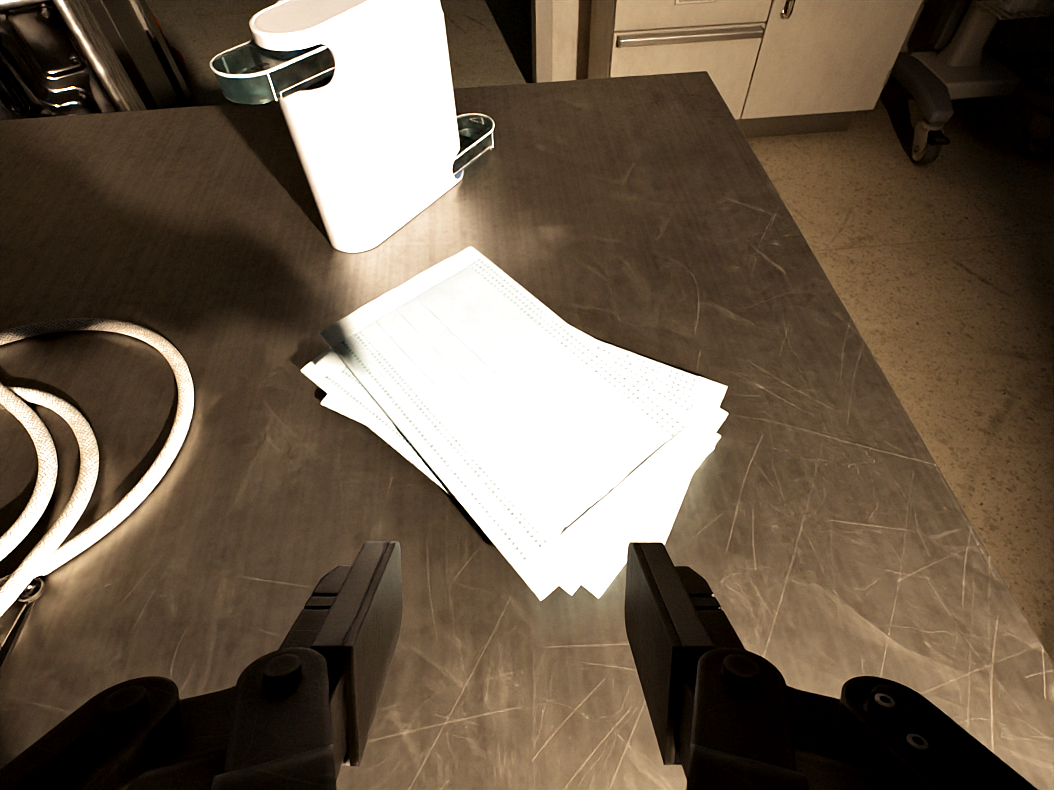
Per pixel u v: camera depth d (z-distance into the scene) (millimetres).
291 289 350
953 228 1735
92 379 312
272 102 488
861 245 1700
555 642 226
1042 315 1517
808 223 1767
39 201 412
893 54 1809
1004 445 1289
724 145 430
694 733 74
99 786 67
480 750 205
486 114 466
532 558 226
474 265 325
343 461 277
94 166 437
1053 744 201
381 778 201
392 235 378
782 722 76
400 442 270
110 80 817
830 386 296
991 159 1941
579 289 343
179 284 355
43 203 410
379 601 109
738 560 243
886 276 1620
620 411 263
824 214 1791
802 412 287
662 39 1687
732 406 290
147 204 406
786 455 272
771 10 1679
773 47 1761
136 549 254
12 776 67
